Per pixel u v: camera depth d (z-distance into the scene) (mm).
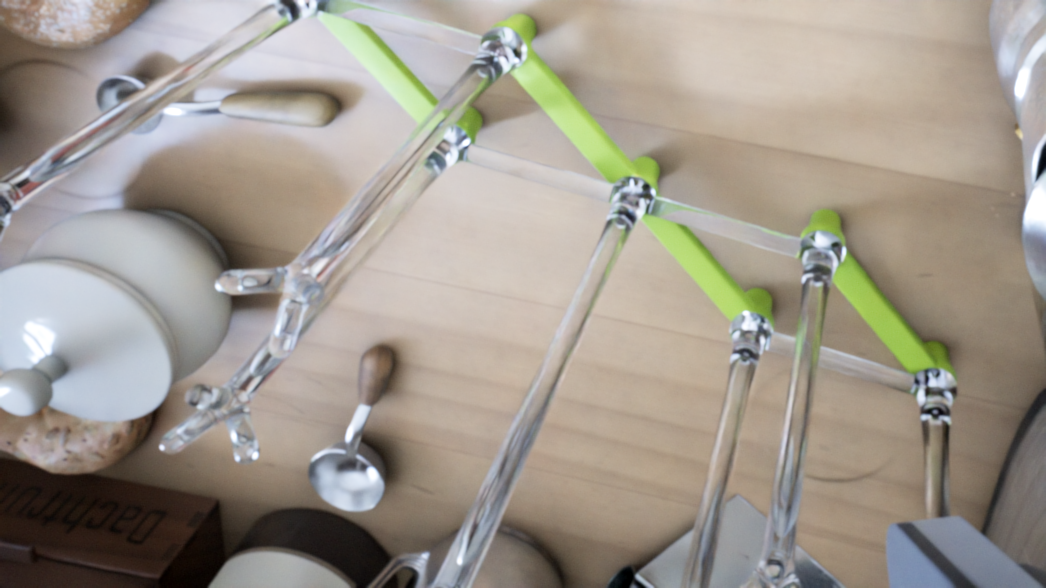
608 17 427
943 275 453
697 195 458
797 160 441
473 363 530
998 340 462
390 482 581
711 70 429
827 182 443
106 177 518
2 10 454
